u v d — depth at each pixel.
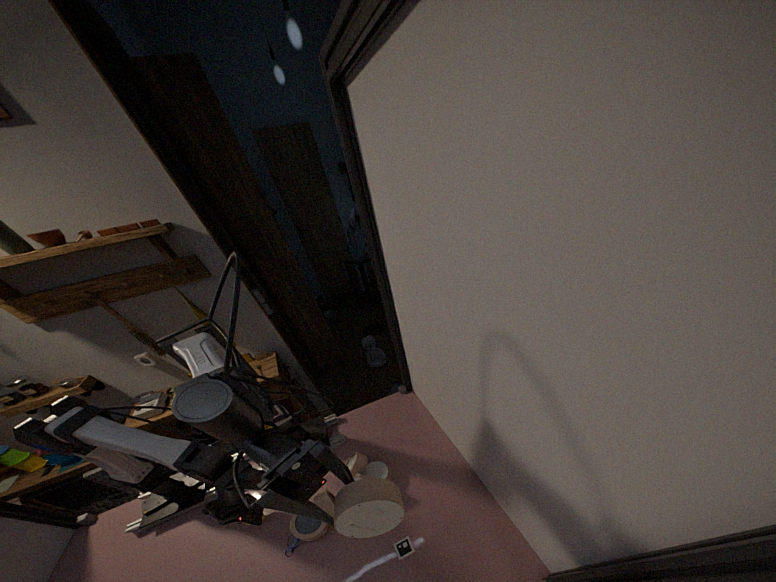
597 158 0.150
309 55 2.751
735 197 0.112
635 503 0.238
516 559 0.537
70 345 1.109
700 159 0.116
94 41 1.100
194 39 2.402
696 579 0.187
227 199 1.688
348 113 0.413
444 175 0.277
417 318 0.564
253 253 1.940
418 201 0.348
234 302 0.265
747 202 0.110
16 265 0.902
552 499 0.376
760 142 0.101
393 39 0.257
